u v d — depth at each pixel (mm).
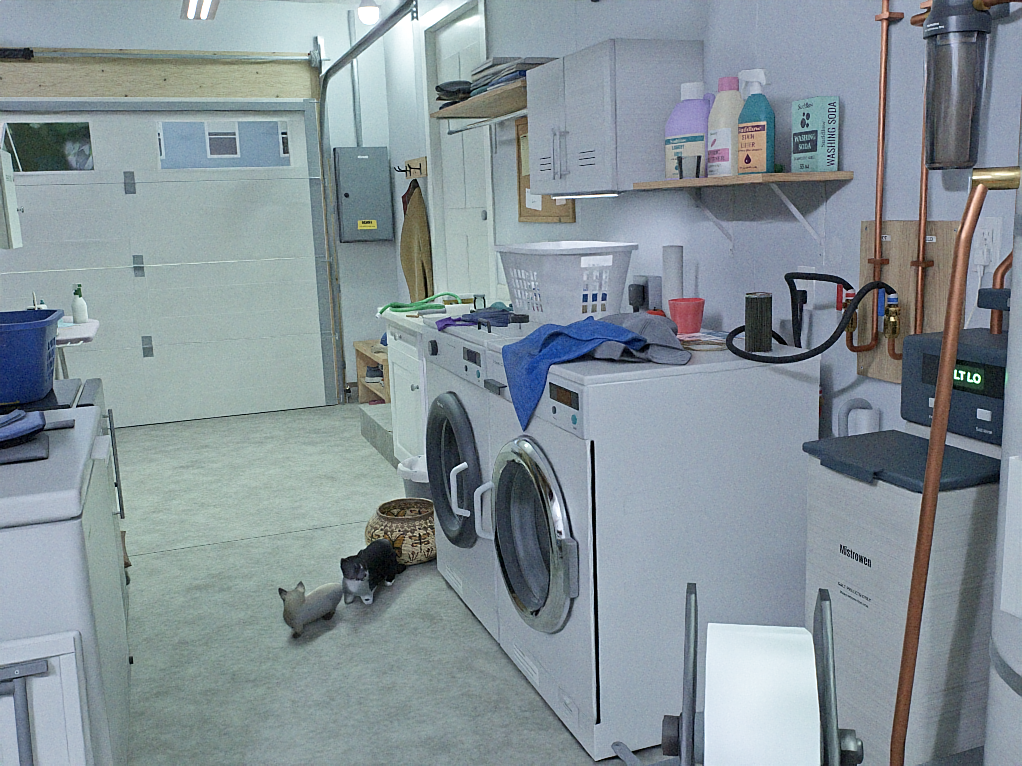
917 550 1462
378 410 5802
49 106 5923
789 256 2648
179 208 6324
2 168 4471
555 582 2359
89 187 6118
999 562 1422
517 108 4356
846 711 1874
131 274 6287
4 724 1793
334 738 2544
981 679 1740
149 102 6116
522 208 4468
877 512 1734
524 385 2459
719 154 2570
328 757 2456
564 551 2321
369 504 4555
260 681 2869
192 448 5785
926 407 1916
